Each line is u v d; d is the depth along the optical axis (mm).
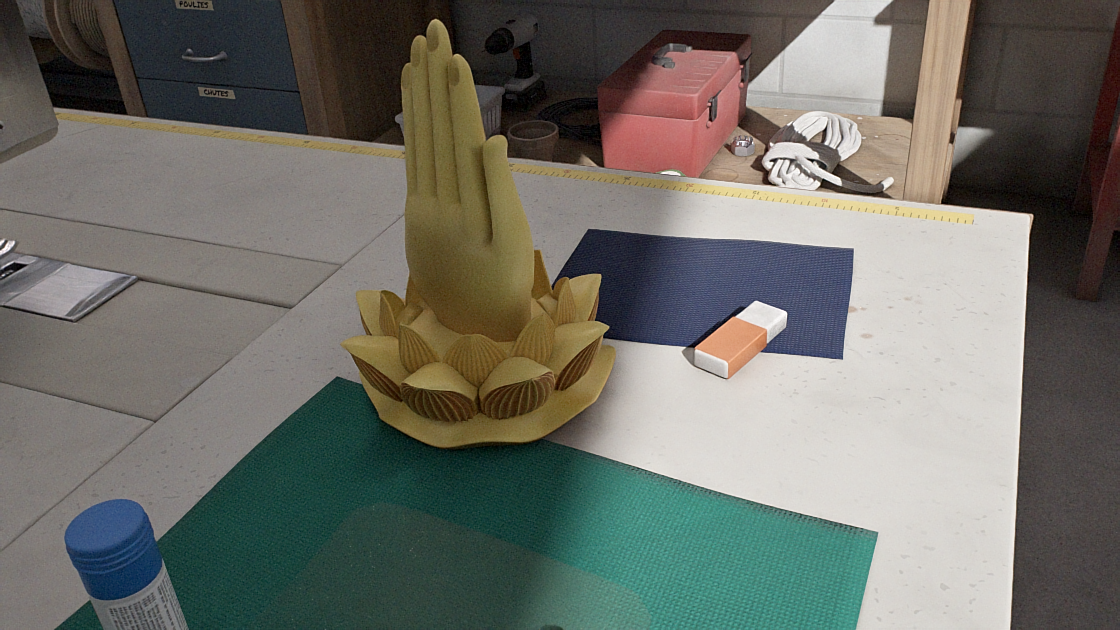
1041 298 1982
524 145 2148
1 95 605
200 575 429
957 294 588
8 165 867
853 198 707
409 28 2617
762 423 496
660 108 2062
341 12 2336
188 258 692
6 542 457
